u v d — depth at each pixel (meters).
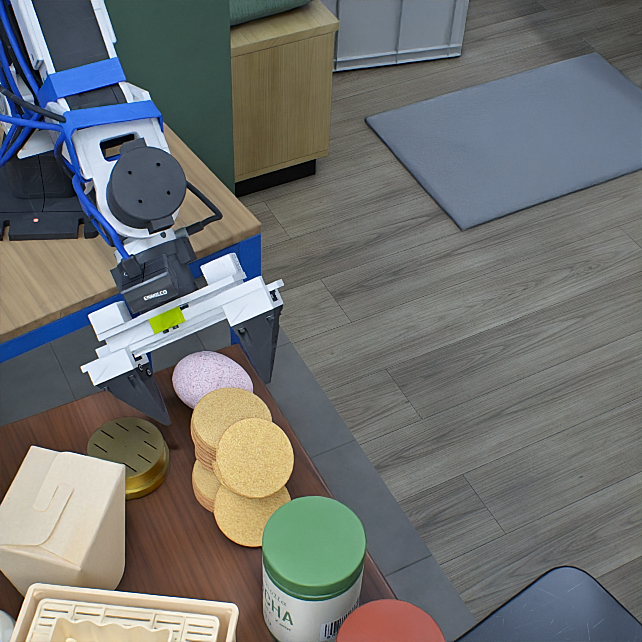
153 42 2.000
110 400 1.046
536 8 3.368
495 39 3.233
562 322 2.421
